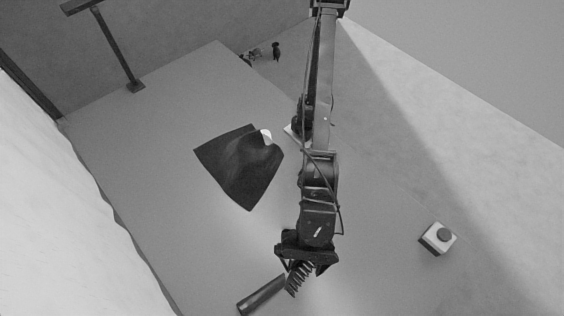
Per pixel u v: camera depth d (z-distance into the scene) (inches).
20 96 33.67
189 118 45.27
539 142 82.65
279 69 97.06
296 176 40.12
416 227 36.53
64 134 65.48
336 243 35.32
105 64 71.52
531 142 82.61
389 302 31.97
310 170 22.03
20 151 22.31
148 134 43.53
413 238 35.78
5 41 55.77
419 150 80.59
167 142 42.82
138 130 43.90
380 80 94.99
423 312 31.50
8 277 11.05
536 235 68.31
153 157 41.41
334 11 23.98
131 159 41.18
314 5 23.96
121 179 39.49
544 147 81.75
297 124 40.41
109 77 74.37
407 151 80.36
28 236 14.20
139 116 45.34
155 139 43.07
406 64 99.29
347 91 92.14
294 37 106.17
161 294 31.33
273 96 47.99
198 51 53.68
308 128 40.71
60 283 14.19
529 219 70.38
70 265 16.33
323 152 22.09
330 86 23.25
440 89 93.21
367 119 86.20
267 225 36.38
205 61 52.27
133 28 70.38
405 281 33.14
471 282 62.62
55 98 68.83
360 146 81.02
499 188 74.71
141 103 46.76
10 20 54.26
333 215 20.12
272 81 94.02
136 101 46.97
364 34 107.70
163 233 35.66
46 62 62.70
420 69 98.06
